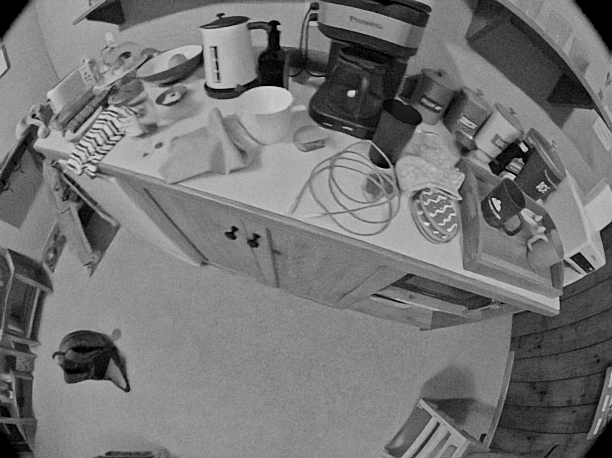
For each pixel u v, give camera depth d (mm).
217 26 350
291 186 412
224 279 1222
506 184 360
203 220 601
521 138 499
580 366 326
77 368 624
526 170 424
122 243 1257
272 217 383
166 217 677
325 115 455
